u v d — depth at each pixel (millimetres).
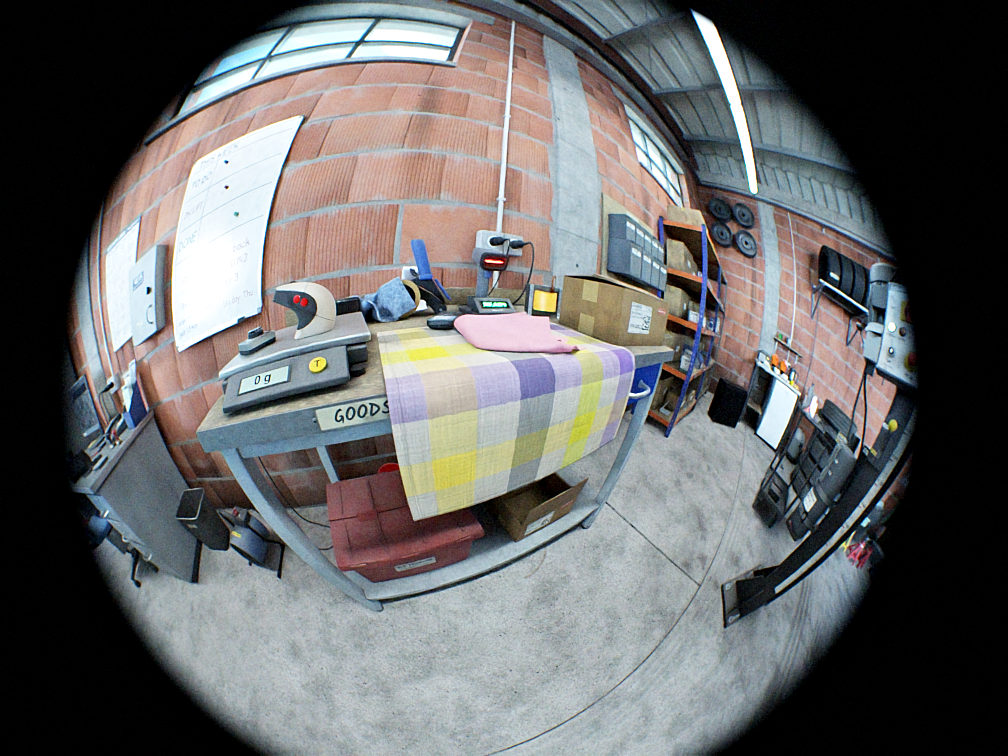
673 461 1338
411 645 404
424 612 560
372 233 602
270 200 292
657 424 1790
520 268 917
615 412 447
